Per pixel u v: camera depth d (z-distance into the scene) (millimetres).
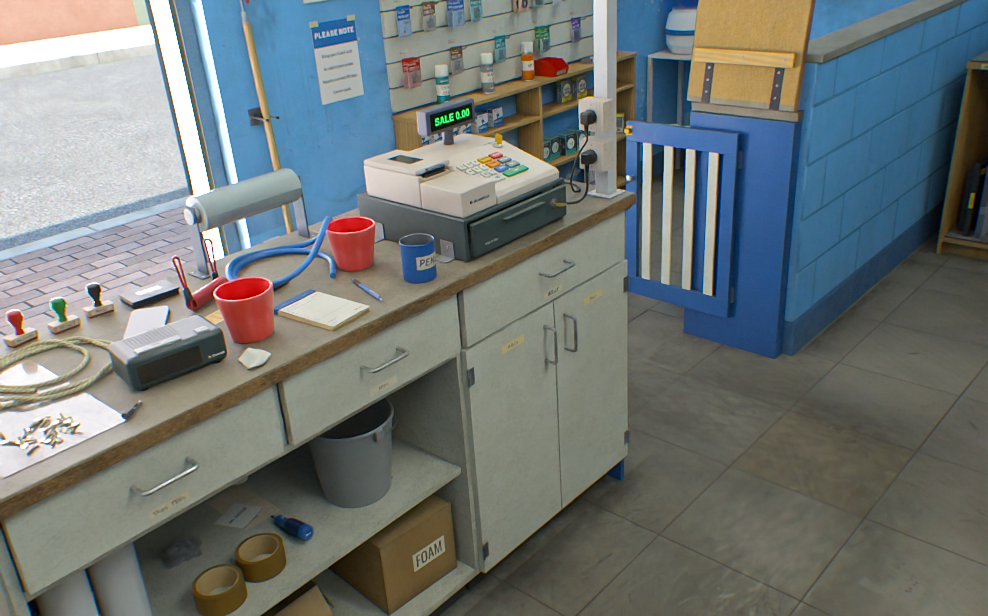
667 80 5312
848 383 3181
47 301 4267
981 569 2337
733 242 3279
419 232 2039
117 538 1452
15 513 1318
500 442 2183
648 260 3547
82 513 1396
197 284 1947
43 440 1407
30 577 1360
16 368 1637
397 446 2246
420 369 1898
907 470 2717
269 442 1637
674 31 4943
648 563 2410
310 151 3492
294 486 2121
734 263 3324
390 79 3686
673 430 2971
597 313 2376
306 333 1698
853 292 3713
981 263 4034
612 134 2270
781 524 2524
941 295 3769
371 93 3651
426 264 1868
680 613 2245
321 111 3487
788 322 3332
